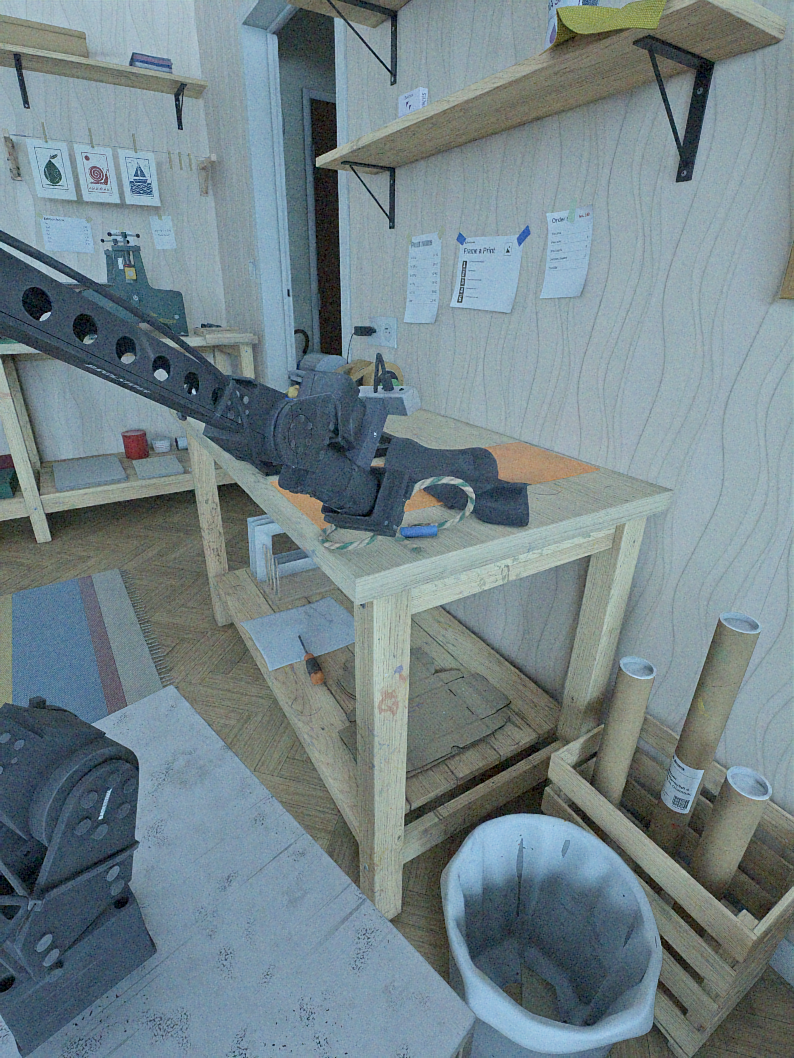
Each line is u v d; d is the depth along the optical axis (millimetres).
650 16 590
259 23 1970
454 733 1102
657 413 889
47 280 265
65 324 278
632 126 822
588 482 915
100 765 333
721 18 592
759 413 754
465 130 1037
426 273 1344
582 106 887
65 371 2685
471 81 1084
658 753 1031
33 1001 323
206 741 574
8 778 298
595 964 781
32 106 2260
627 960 680
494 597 1384
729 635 718
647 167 816
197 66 2505
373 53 1246
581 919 808
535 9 922
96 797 325
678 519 896
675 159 778
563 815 903
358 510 581
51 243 2464
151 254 2693
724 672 737
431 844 973
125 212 2572
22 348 2048
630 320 896
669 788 856
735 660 724
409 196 1341
